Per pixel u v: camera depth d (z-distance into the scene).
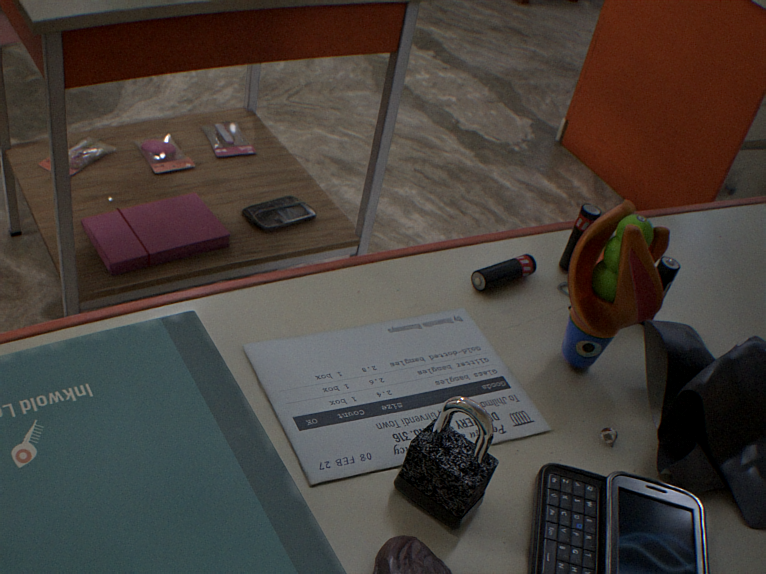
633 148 2.160
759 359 0.412
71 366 0.429
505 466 0.439
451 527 0.407
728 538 0.420
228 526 0.376
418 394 0.466
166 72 1.193
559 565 0.391
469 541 0.409
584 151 2.345
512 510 0.422
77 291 1.464
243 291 0.509
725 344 0.519
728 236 0.603
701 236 0.597
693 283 0.557
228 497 0.386
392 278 0.527
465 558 0.403
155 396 0.420
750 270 0.577
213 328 0.488
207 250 1.561
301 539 0.375
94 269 1.519
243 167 1.756
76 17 1.047
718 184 1.929
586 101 2.261
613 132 2.208
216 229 1.563
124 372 0.429
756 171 1.947
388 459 0.436
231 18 1.156
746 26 1.662
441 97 2.540
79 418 0.409
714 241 0.596
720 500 0.436
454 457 0.393
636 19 1.967
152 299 0.499
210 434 0.407
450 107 2.501
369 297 0.514
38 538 0.367
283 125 2.339
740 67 1.728
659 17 1.894
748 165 1.915
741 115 1.782
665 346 0.464
